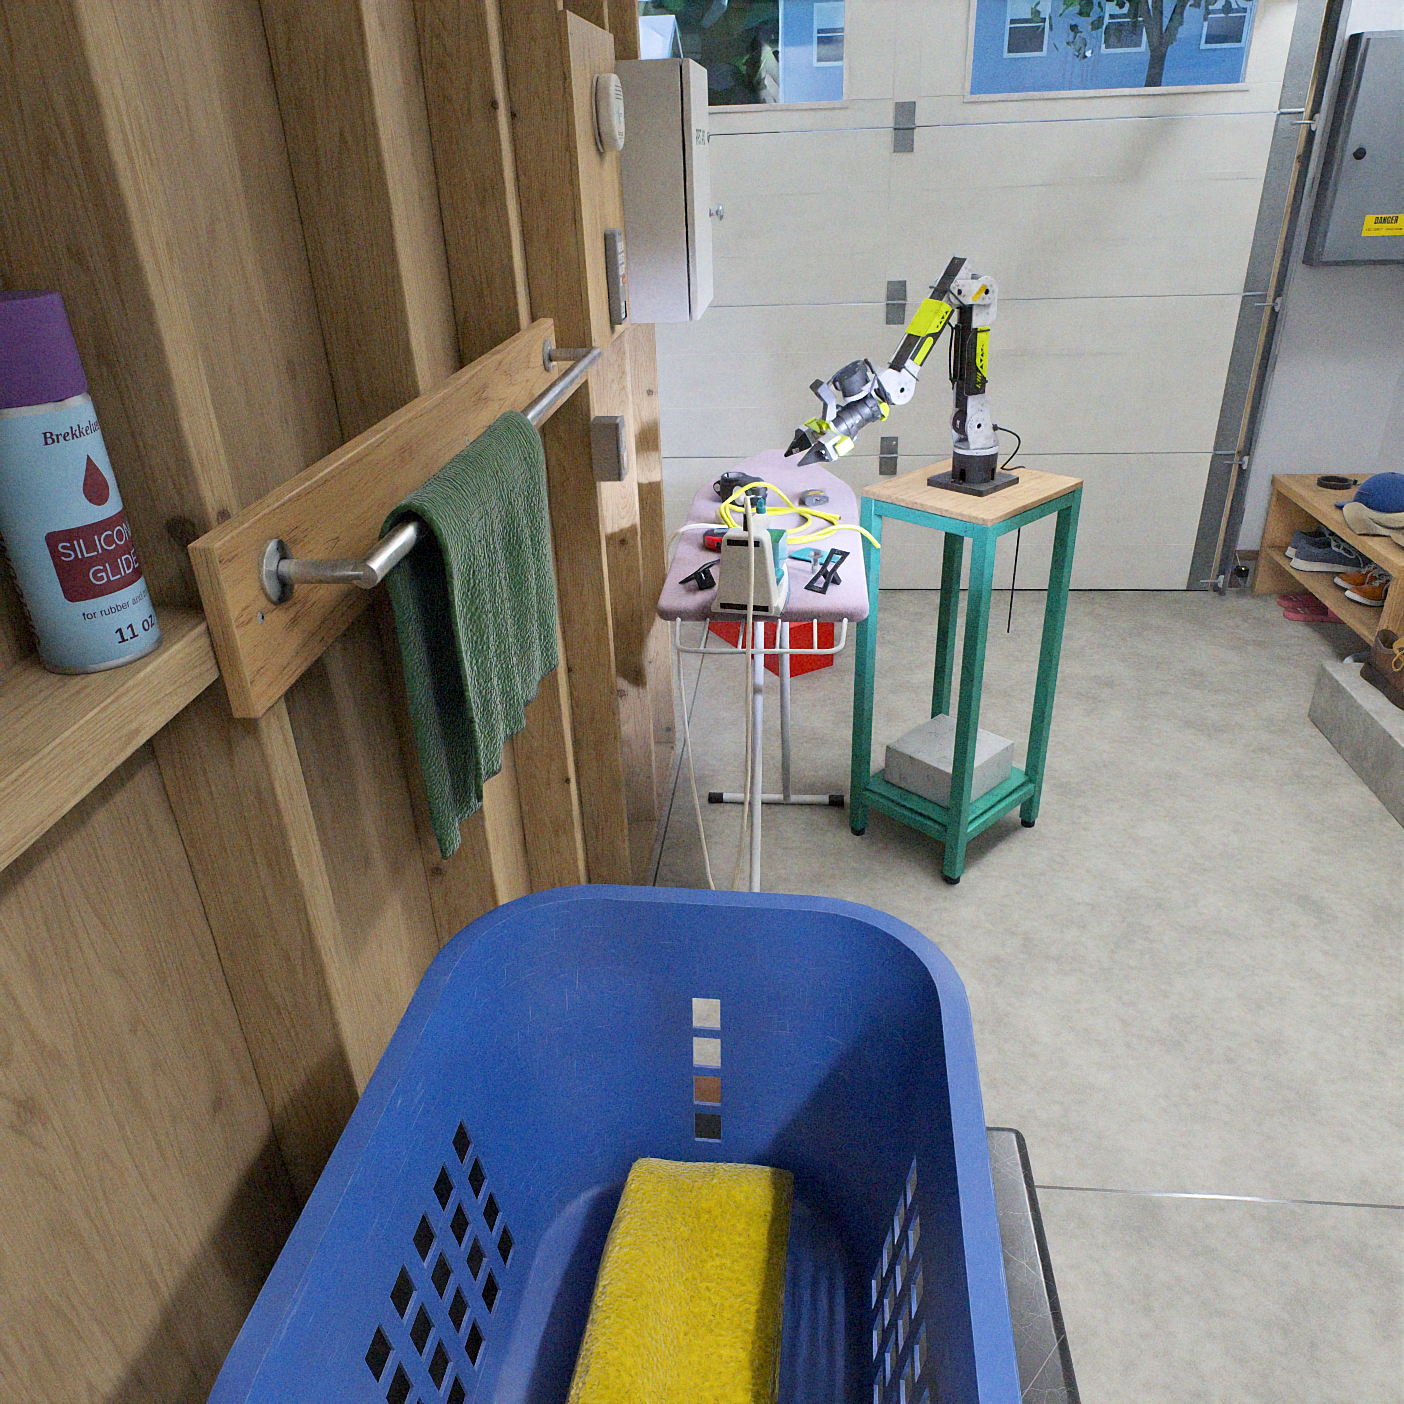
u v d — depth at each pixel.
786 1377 0.688
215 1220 0.847
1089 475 3.867
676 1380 0.640
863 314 3.684
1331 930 2.315
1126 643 3.647
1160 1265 1.646
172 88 0.770
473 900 1.318
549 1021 0.773
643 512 2.756
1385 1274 1.620
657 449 2.675
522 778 1.714
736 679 3.507
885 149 3.443
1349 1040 2.036
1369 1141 1.833
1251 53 3.224
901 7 3.258
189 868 0.805
